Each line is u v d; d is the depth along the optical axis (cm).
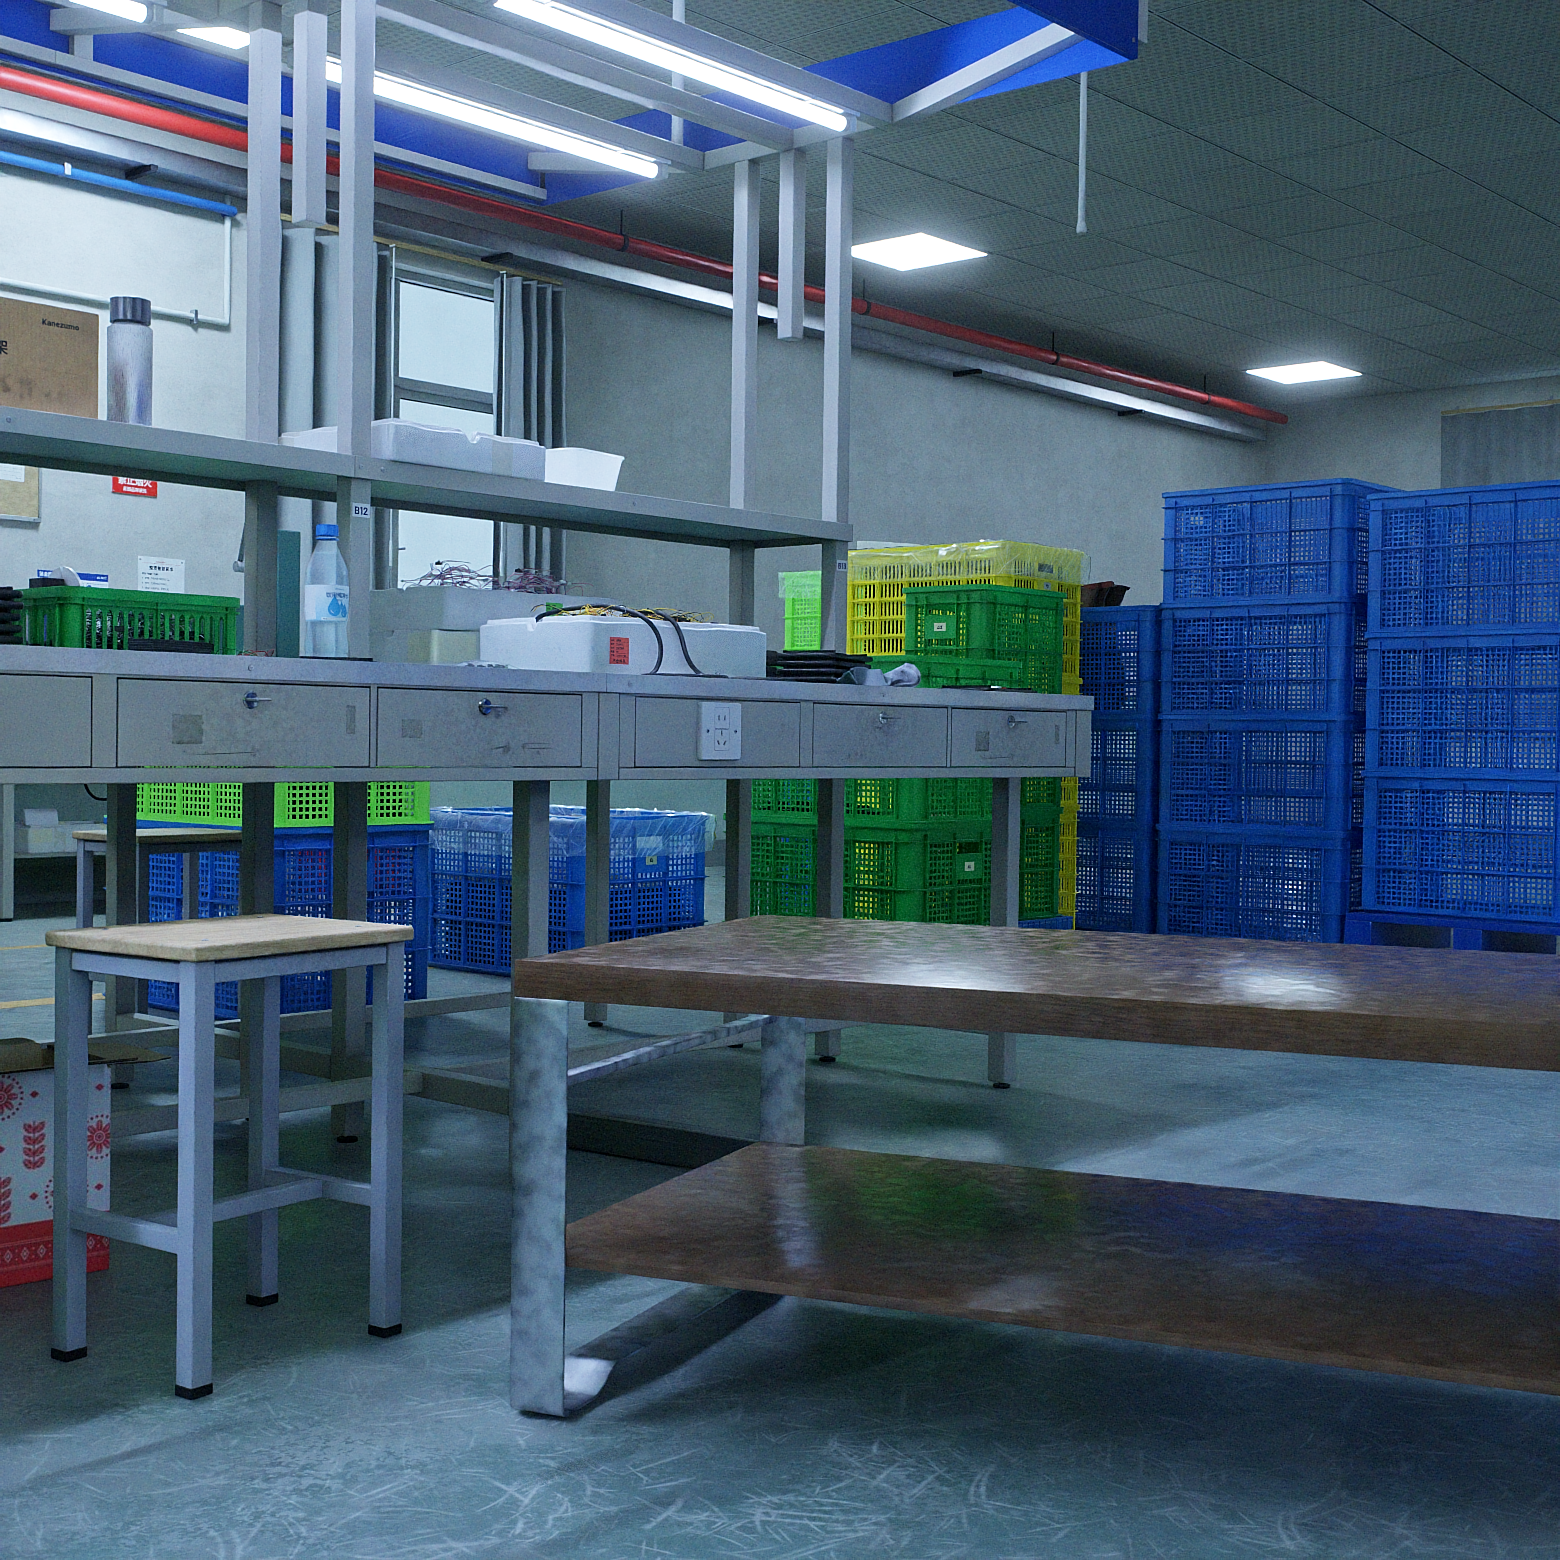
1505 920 611.9
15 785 767.1
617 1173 306.5
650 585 1015.6
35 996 501.4
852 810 539.0
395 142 447.2
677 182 905.5
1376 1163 321.7
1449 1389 208.4
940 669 533.9
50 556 775.5
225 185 812.4
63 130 757.3
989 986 179.0
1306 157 853.8
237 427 835.7
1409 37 708.3
